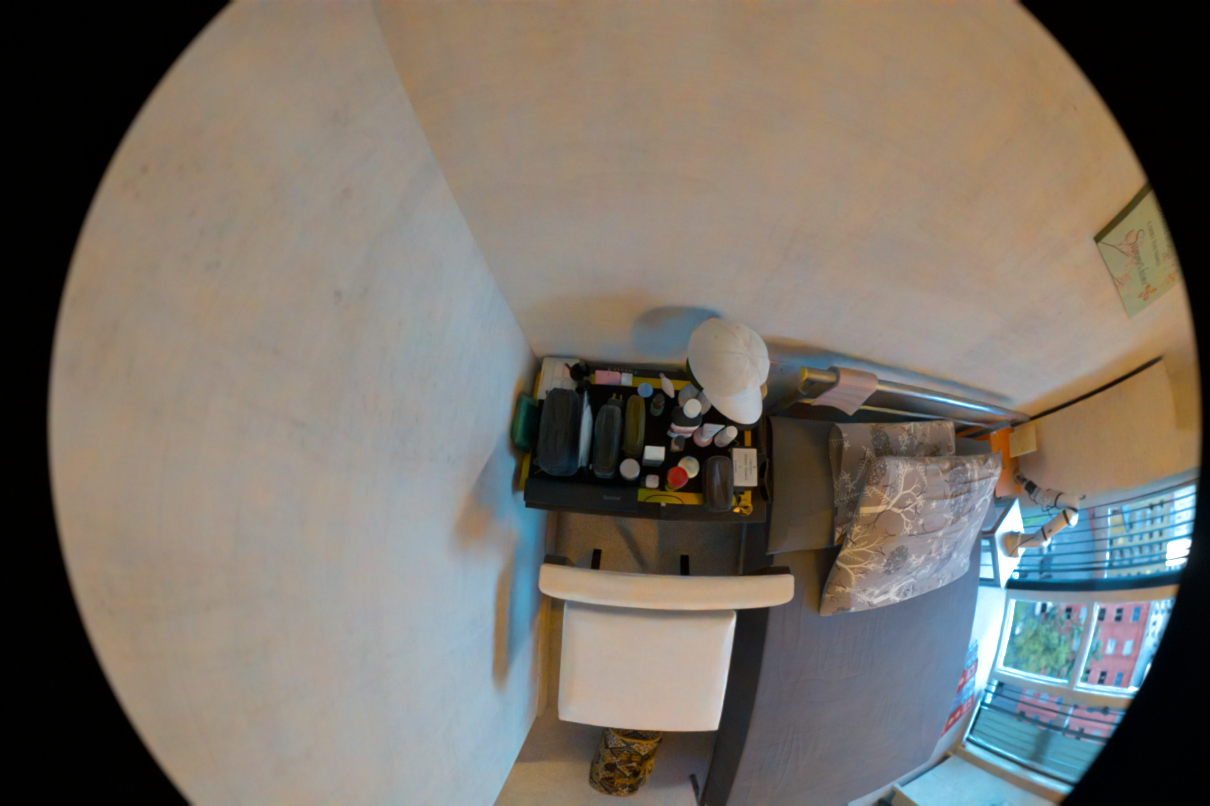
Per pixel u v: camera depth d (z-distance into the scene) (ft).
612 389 3.343
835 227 1.417
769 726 2.557
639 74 0.803
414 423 1.464
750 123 0.960
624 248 1.885
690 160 1.219
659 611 2.499
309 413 0.785
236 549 0.433
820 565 3.107
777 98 0.802
